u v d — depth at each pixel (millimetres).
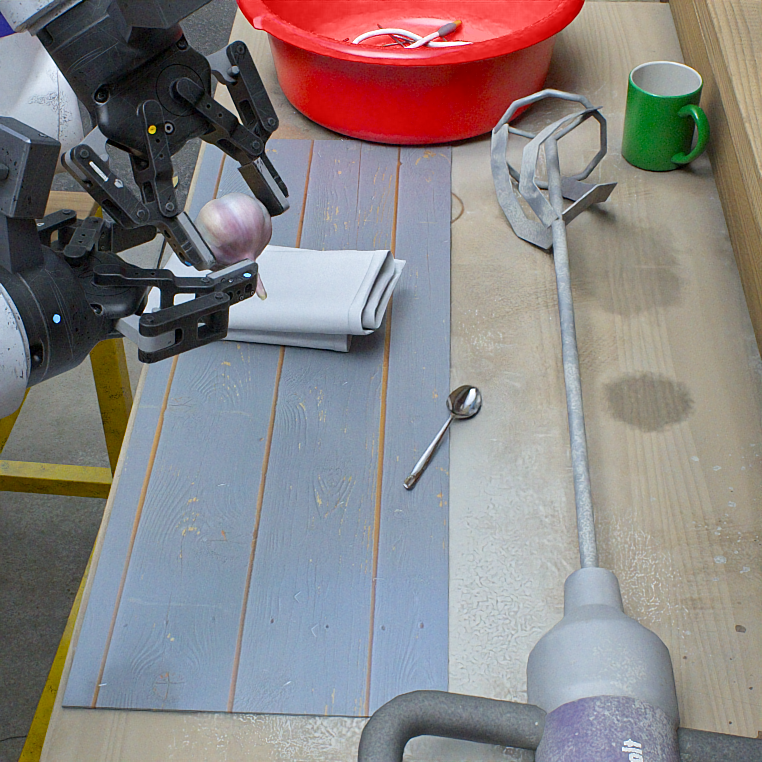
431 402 1227
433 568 1081
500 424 1209
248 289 818
